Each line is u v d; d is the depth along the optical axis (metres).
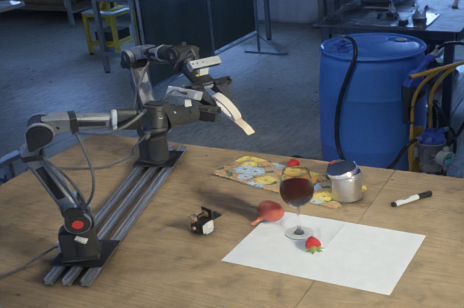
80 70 6.283
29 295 1.707
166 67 5.140
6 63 6.606
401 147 3.592
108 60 6.135
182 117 1.762
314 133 4.657
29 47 7.142
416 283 1.687
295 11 7.610
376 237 1.893
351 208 2.052
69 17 7.873
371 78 3.412
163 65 5.104
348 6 4.565
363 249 1.839
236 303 1.642
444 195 2.104
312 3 7.496
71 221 1.743
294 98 5.332
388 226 1.946
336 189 2.072
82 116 1.675
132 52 2.214
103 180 2.301
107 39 6.692
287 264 1.787
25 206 2.150
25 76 6.178
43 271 1.804
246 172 2.304
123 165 2.407
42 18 8.441
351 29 4.202
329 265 1.775
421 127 3.546
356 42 3.616
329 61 3.508
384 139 3.547
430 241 1.863
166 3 5.015
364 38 3.690
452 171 4.030
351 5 4.707
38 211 2.116
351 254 1.818
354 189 2.062
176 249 1.878
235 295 1.672
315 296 1.655
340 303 1.625
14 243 1.943
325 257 1.810
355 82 3.440
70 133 4.841
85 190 2.237
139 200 2.115
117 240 1.888
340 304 1.622
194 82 1.985
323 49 3.539
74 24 7.927
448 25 4.076
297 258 1.811
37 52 6.941
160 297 1.677
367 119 3.503
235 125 4.854
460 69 5.103
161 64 5.081
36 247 1.918
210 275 1.756
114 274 1.778
